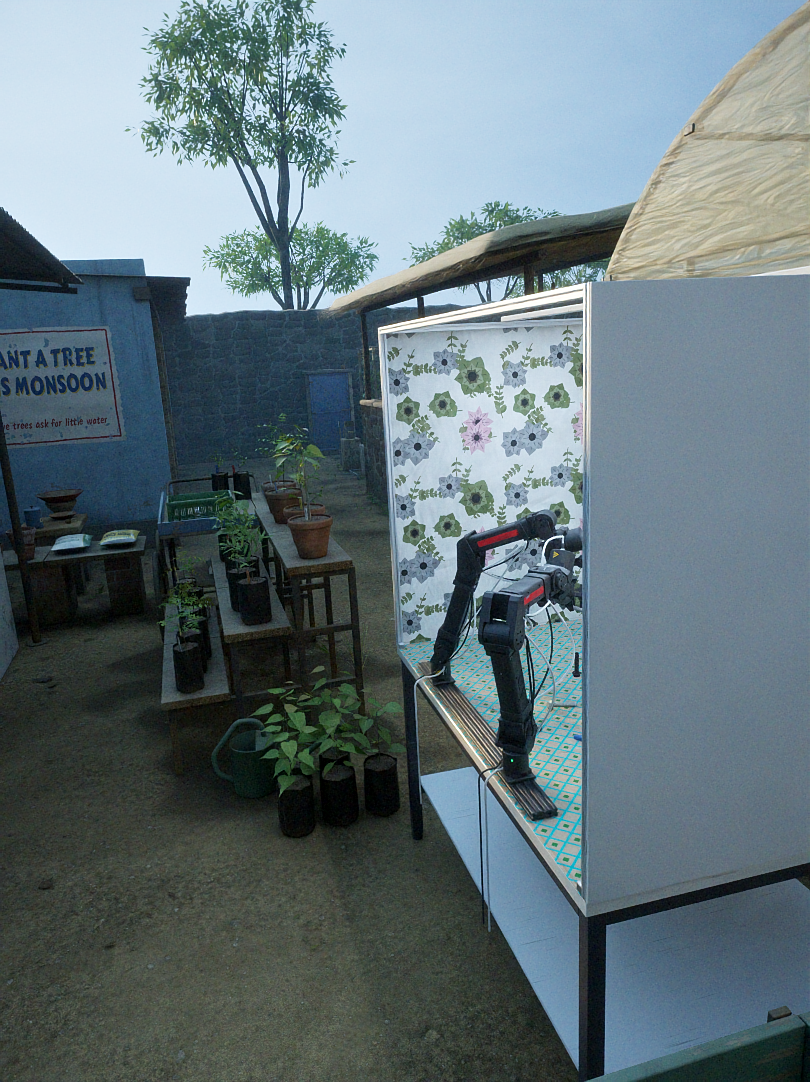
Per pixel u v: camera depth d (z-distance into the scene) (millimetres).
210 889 2624
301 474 3399
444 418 2544
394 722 3747
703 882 1453
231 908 2527
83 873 2746
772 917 2033
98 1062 1989
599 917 1421
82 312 7022
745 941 1957
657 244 3551
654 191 3526
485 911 2445
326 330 14325
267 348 14103
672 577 1276
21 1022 2127
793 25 2673
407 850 2770
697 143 3212
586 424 1195
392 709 2900
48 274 4650
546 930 2032
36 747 3698
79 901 2599
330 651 4172
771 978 1840
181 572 5419
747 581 1316
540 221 4869
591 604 1248
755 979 1840
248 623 3348
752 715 1385
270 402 14330
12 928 2492
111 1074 1953
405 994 2148
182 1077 1934
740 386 1228
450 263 5406
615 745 1323
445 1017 2065
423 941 2335
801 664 1387
